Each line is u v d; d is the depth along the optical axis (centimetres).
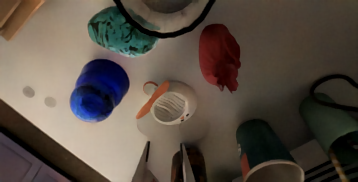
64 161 165.5
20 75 40.6
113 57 38.4
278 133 45.6
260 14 34.3
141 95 42.0
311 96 38.1
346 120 32.8
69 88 41.6
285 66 38.4
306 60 37.7
